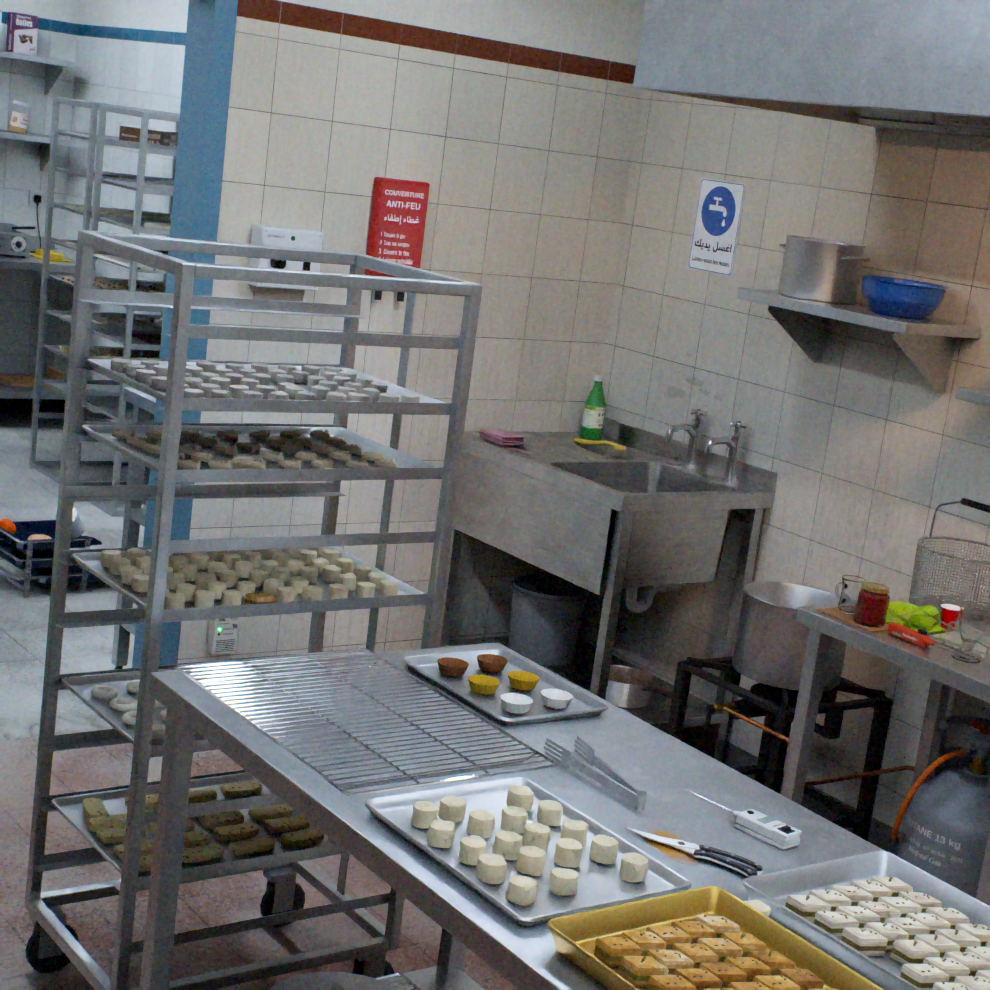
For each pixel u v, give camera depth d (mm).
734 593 5150
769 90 3840
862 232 4794
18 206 9255
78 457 7729
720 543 5065
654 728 2985
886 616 4142
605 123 5478
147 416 5264
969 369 4508
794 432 5018
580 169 5465
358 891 4139
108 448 8800
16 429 8960
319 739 2716
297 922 3942
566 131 5395
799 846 2549
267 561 3465
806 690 4198
